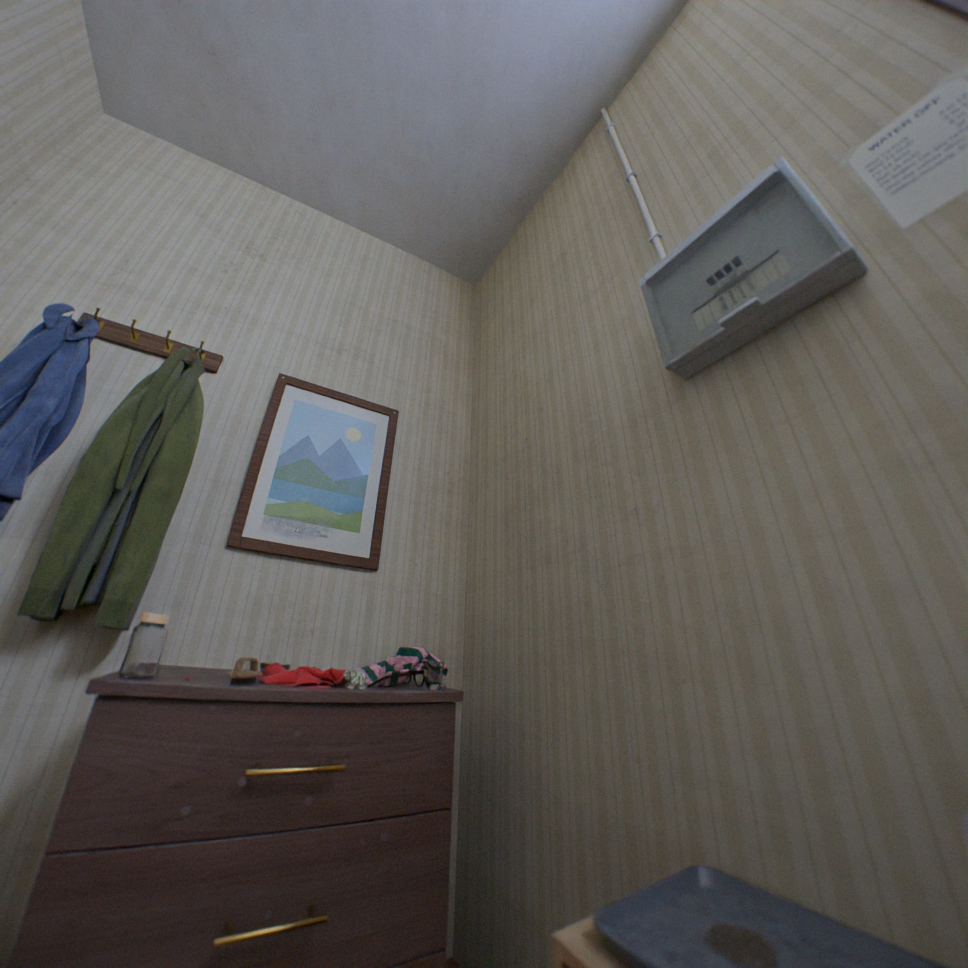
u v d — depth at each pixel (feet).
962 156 1.489
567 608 3.050
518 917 2.553
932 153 1.588
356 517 4.173
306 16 3.695
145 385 3.130
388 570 4.166
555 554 3.348
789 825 1.485
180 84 4.199
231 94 4.315
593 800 2.343
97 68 4.010
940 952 1.044
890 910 1.166
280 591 3.542
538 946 2.341
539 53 3.952
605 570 2.819
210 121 4.569
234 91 4.288
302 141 4.819
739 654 1.872
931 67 1.643
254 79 4.187
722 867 1.641
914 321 1.550
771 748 1.631
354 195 5.495
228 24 3.731
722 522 2.143
